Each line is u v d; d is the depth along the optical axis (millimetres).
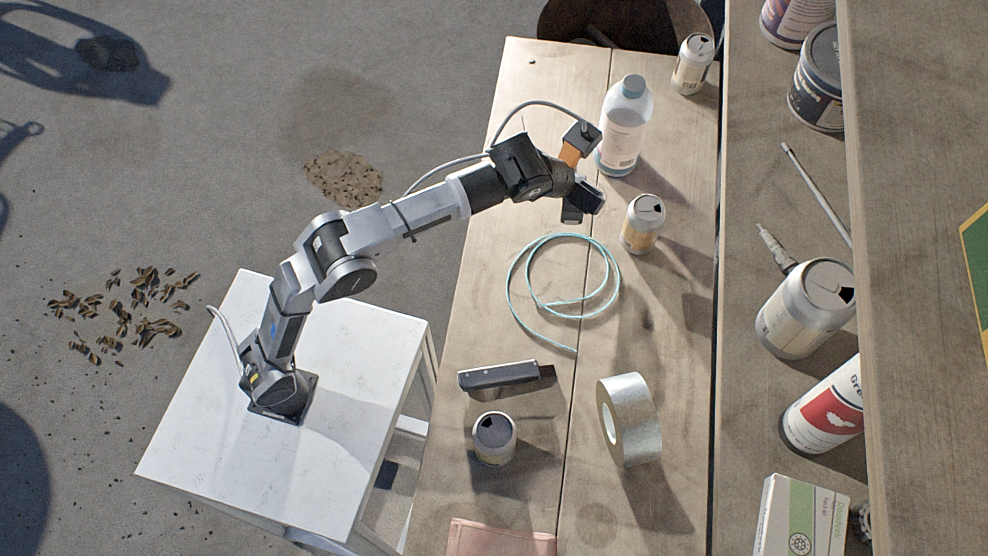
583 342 1254
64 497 1961
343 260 866
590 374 1229
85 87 2588
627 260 1325
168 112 2539
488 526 1112
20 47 2670
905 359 406
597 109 1479
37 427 2045
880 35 514
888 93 490
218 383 1194
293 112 2540
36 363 2129
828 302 643
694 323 1271
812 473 693
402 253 2293
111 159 2450
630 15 2197
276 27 2717
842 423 604
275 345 971
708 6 2439
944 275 430
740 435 710
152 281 2248
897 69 500
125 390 2093
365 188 2397
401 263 2278
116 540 1912
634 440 1056
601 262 1324
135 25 2720
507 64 1531
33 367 2123
